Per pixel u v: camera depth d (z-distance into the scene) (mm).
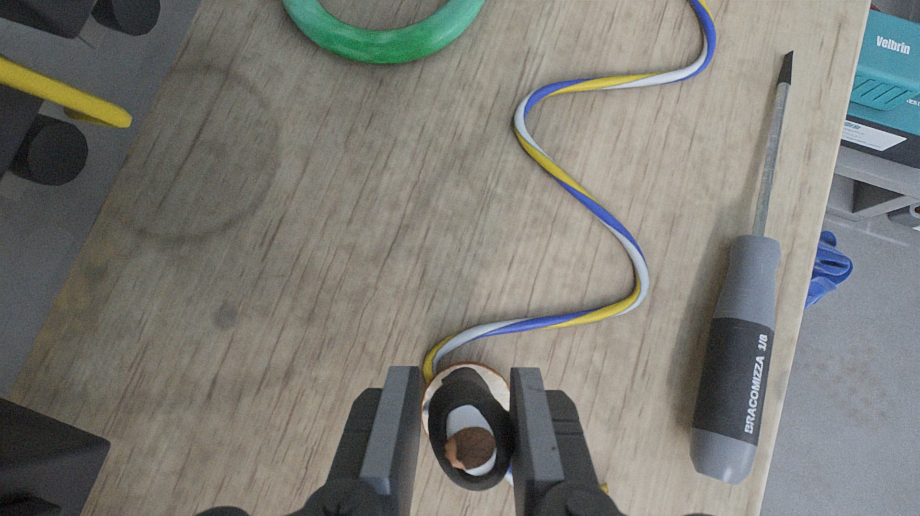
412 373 118
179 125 185
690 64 189
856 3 194
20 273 157
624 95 187
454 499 162
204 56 190
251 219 179
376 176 181
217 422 166
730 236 178
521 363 170
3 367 162
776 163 182
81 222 173
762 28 192
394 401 108
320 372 169
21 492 107
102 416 166
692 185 181
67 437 124
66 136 145
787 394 1000
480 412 109
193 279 175
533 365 169
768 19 193
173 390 168
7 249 151
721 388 152
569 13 193
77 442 123
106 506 161
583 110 186
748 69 189
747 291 159
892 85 735
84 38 151
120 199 180
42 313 170
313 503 83
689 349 170
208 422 166
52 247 165
